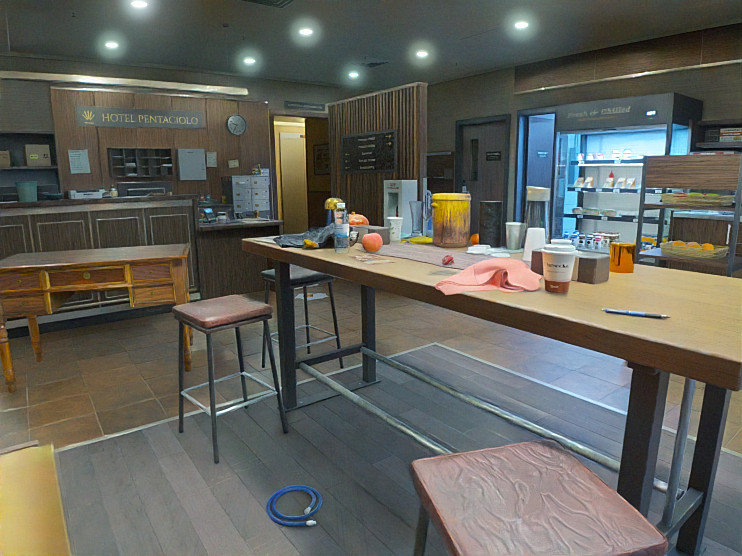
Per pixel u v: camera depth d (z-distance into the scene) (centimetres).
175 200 431.7
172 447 220.0
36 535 61.9
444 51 574.0
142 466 204.4
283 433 233.0
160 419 246.2
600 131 482.5
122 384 289.0
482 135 702.7
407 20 457.6
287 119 957.6
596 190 517.0
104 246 402.1
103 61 566.4
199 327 202.5
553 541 73.4
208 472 201.0
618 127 467.1
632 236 529.4
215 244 493.1
